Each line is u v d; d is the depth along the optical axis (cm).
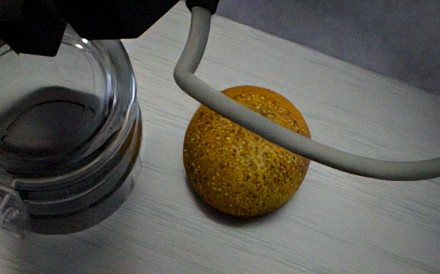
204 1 24.4
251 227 56.2
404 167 25.4
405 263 55.7
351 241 56.0
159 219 56.3
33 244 55.9
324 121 57.6
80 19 25.6
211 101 24.4
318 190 56.7
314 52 58.5
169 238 56.0
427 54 161.1
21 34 26.1
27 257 55.8
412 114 57.7
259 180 53.4
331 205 56.5
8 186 46.2
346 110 57.7
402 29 162.0
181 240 56.0
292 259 55.8
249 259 55.8
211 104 24.5
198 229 56.1
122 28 25.8
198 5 24.5
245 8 162.8
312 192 56.6
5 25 25.8
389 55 161.0
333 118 57.6
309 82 58.1
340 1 163.1
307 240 56.0
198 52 24.4
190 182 55.5
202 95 24.4
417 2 163.1
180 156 57.1
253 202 54.0
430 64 160.7
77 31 26.3
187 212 56.3
